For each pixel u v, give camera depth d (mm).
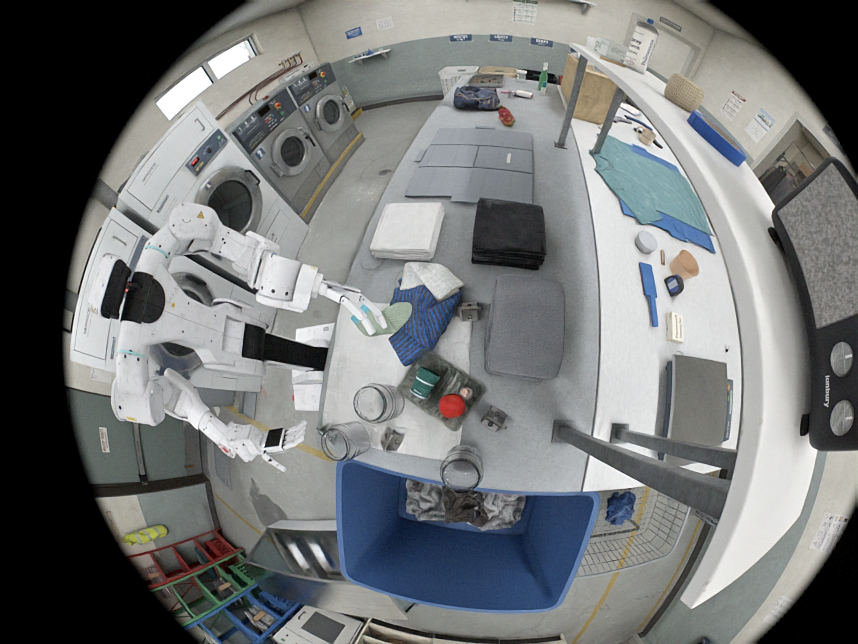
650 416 574
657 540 1142
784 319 81
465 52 1524
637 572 1069
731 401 527
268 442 458
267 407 1462
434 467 563
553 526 825
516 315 497
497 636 948
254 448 428
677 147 134
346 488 663
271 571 586
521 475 554
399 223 661
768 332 79
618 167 780
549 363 484
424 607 1069
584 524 613
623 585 1042
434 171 768
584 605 1017
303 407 1101
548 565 712
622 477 538
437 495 1115
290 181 1409
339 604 576
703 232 714
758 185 129
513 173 758
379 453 571
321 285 372
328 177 1865
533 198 743
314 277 364
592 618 946
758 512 50
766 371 74
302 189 1604
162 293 185
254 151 866
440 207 676
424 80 2017
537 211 621
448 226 718
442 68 1809
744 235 97
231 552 859
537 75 1802
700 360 539
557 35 1040
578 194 751
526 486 547
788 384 70
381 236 653
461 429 584
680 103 161
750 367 87
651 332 630
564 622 966
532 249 590
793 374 71
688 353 611
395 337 634
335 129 1585
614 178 756
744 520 52
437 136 835
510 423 586
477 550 928
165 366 533
